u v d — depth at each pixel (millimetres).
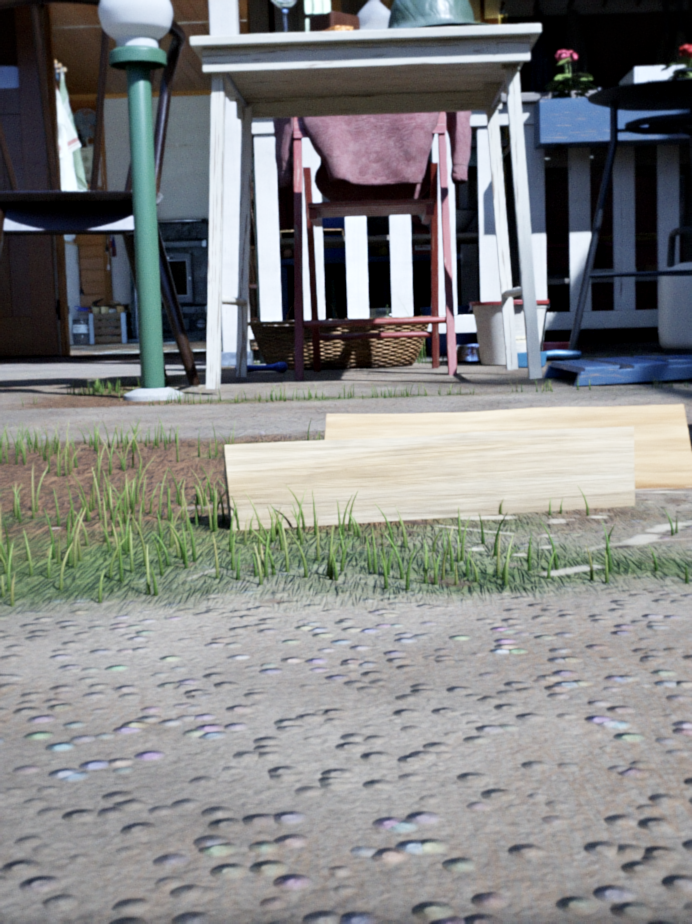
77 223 3086
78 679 559
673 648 580
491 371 3470
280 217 6757
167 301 3112
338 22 2909
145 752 461
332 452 954
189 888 349
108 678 559
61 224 3074
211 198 2709
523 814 393
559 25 6627
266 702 517
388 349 3921
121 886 351
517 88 2703
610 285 6323
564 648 586
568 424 1129
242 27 9189
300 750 458
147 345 2636
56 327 6772
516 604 677
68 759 456
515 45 2632
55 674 568
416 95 3253
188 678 555
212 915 332
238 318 3293
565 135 4277
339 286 6582
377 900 338
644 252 6301
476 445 975
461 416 1141
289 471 950
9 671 575
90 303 11889
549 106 4268
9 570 751
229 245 4515
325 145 3494
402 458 966
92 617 677
